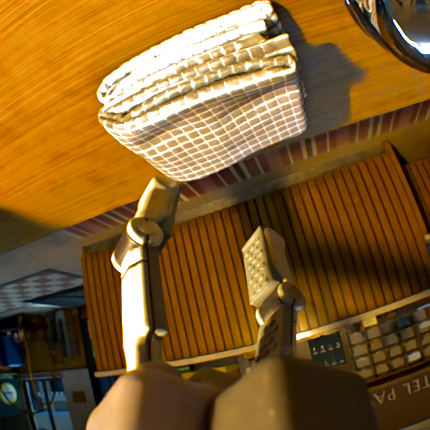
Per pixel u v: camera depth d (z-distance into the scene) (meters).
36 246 2.637
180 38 0.277
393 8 0.149
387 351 3.577
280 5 0.268
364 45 0.330
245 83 0.254
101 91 0.297
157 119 0.273
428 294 1.835
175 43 0.280
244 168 2.213
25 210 0.506
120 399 0.055
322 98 0.414
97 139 0.395
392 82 0.401
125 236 0.107
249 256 0.149
